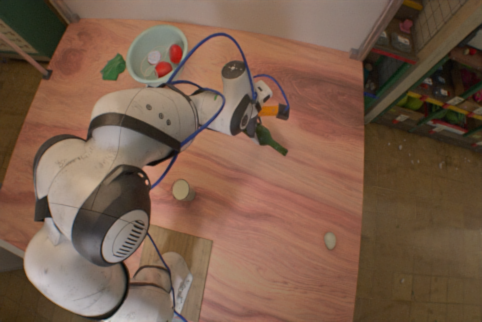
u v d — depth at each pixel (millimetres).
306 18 901
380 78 1414
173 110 306
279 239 793
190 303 723
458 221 1485
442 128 1452
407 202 1538
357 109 932
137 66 952
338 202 826
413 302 1340
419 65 1011
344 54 1012
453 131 1543
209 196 835
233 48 1018
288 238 793
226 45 1023
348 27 886
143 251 769
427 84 1245
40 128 918
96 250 194
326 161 870
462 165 1611
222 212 819
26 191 835
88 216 191
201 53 1012
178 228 803
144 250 770
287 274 760
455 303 1317
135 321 374
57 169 217
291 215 815
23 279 1368
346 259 770
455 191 1552
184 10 988
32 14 1478
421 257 1425
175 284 649
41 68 946
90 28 1079
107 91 964
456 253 1418
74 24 1095
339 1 786
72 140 264
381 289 1377
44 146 243
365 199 1549
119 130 239
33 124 925
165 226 805
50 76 996
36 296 1339
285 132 903
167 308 414
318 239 791
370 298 1364
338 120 918
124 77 982
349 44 970
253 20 975
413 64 1023
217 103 531
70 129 914
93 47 1040
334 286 745
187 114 334
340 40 963
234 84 505
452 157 1631
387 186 1573
